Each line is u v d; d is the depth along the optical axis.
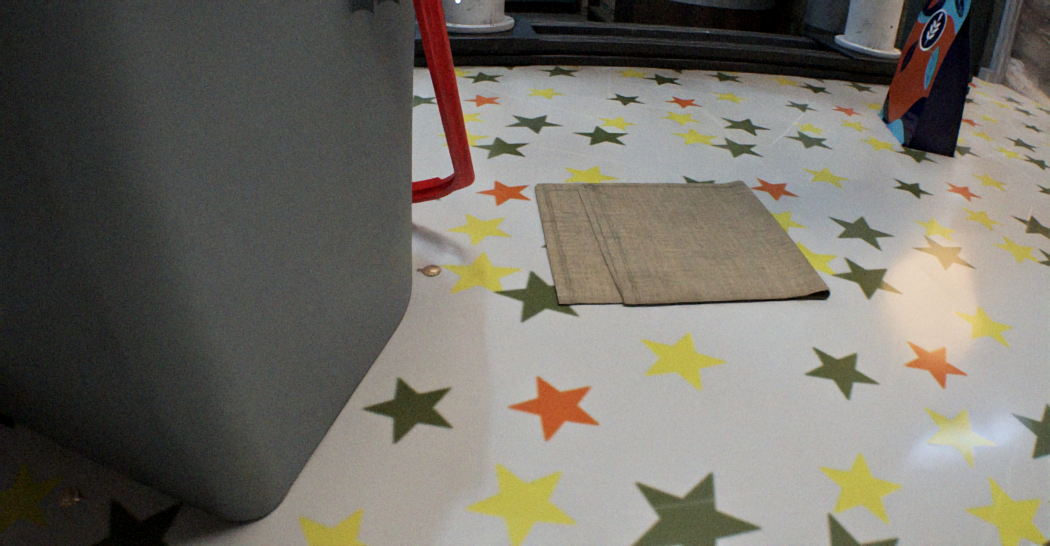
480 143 0.643
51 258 0.167
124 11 0.132
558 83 0.836
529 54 0.904
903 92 0.749
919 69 0.706
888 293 0.436
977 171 0.673
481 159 0.608
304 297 0.261
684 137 0.684
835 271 0.460
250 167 0.204
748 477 0.295
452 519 0.272
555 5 4.974
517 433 0.318
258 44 0.191
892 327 0.401
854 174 0.628
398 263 0.364
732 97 0.830
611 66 0.928
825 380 0.355
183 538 0.248
